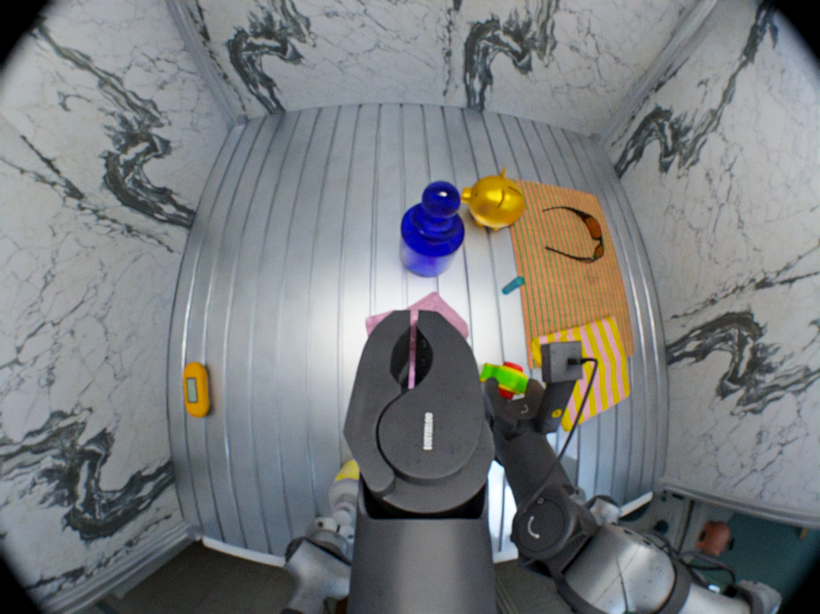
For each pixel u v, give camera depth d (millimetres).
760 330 220
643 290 539
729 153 226
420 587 57
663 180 456
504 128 627
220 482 374
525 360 475
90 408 196
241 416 412
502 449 270
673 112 339
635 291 535
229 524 351
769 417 164
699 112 260
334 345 457
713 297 353
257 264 480
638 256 563
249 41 335
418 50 445
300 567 244
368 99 596
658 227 511
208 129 469
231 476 384
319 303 472
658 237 517
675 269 470
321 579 237
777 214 147
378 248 504
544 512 163
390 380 123
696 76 212
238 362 435
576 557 129
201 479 369
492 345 477
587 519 143
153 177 332
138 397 316
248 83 458
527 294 502
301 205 517
